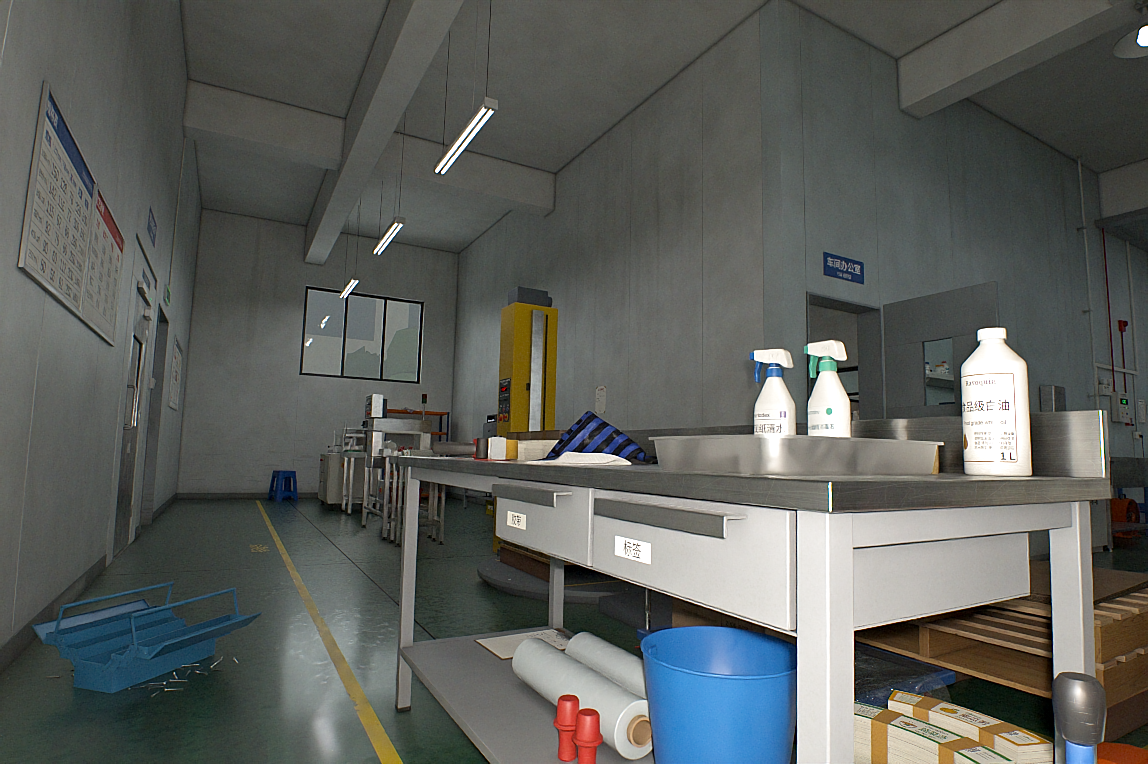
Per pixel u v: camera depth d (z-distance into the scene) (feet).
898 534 2.206
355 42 18.387
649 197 20.588
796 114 16.009
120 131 11.026
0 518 6.611
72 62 7.772
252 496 31.657
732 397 16.536
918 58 17.904
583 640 5.614
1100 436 2.904
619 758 4.151
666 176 19.830
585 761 3.874
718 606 2.394
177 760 5.165
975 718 4.368
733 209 16.994
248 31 17.895
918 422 3.717
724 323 17.006
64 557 9.487
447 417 35.422
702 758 3.283
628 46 18.370
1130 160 24.009
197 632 7.087
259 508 26.962
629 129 21.972
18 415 6.974
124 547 15.674
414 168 23.909
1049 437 3.096
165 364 21.507
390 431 20.153
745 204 16.596
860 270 16.784
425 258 37.132
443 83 20.448
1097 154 23.674
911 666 6.188
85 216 9.081
